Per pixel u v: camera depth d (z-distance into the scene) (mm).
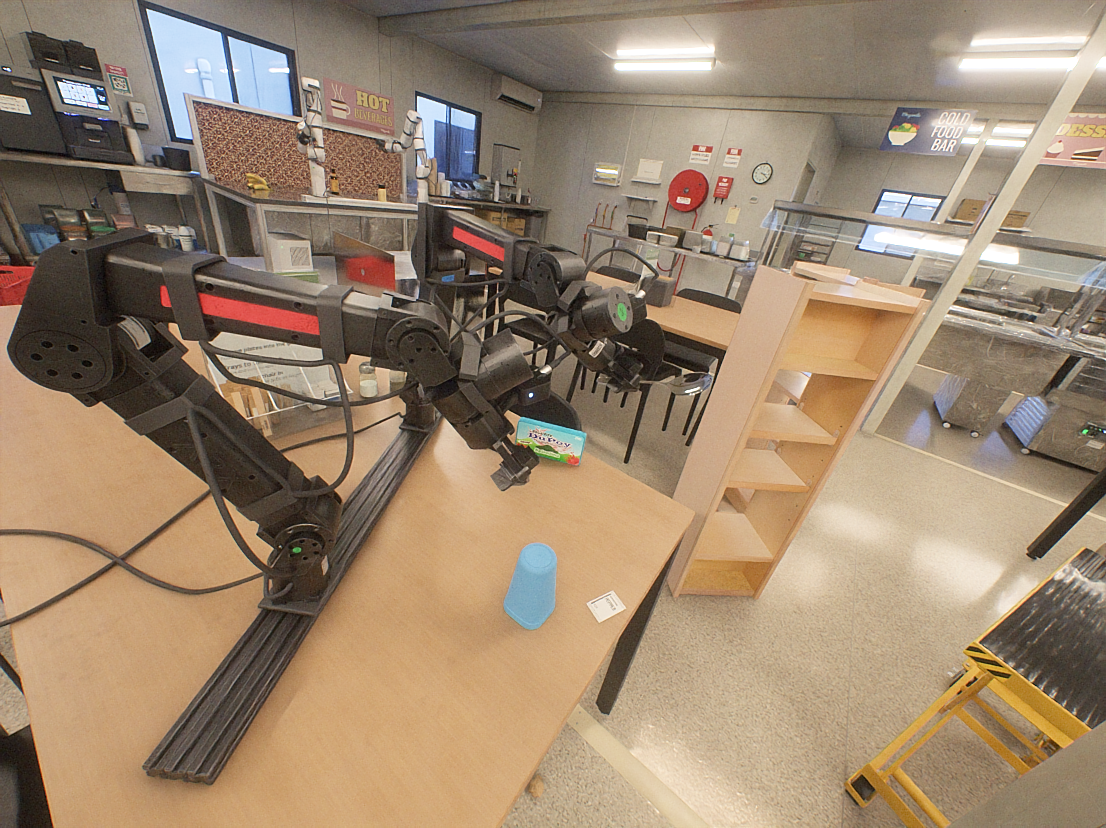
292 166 3845
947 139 4054
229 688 415
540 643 525
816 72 4056
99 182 3519
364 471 759
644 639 1316
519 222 7157
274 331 346
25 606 471
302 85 2787
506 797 389
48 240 3065
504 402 500
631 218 6673
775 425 1239
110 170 3330
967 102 4143
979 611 1639
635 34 3893
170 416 351
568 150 6997
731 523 1566
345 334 365
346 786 379
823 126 5224
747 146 5441
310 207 3061
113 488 638
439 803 378
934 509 2243
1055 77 3306
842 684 1284
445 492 743
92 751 374
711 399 1344
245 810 356
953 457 2860
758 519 1539
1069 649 767
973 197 6370
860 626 1488
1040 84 3475
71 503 602
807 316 1112
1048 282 6159
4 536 542
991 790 1089
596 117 6545
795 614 1491
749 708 1179
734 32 3494
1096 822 464
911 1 2626
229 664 437
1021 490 2587
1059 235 5970
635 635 938
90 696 408
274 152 3702
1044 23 2615
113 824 337
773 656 1332
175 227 3772
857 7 2800
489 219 6562
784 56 3808
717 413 1298
